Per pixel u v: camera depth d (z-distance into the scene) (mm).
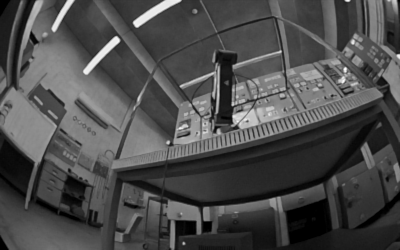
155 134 5587
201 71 4014
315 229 1152
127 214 3193
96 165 2857
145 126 5151
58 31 1890
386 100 930
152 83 3618
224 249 446
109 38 2467
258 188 820
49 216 846
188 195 939
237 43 3296
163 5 1812
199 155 397
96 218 2092
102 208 2580
